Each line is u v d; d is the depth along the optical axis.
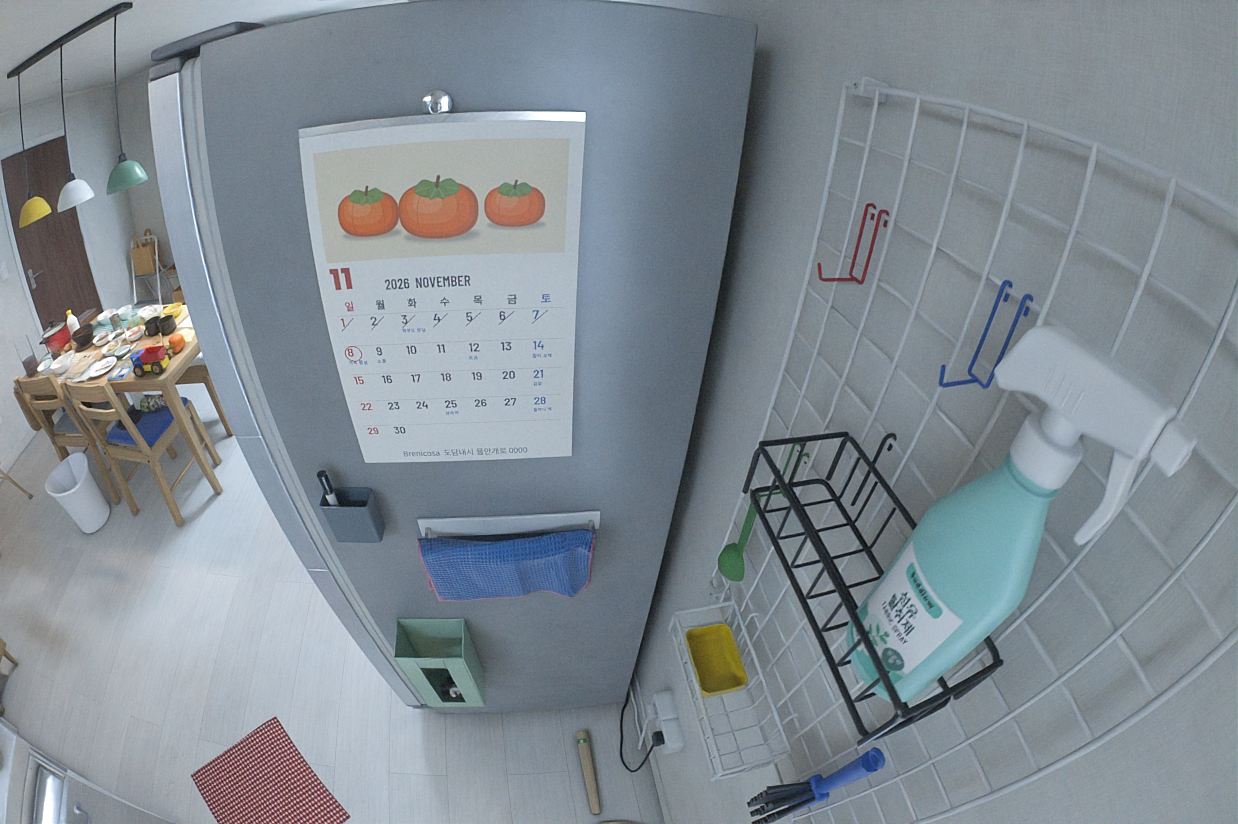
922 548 0.215
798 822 0.435
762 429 0.559
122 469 1.833
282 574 1.622
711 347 0.781
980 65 0.229
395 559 0.793
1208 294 0.109
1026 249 0.229
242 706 1.111
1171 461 0.094
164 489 1.575
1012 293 0.225
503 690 1.197
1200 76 0.079
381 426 0.615
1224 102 0.071
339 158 0.422
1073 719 0.156
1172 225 0.125
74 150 1.950
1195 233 0.111
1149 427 0.103
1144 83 0.116
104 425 1.604
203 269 0.454
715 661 0.589
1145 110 0.122
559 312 0.572
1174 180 0.106
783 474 0.511
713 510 0.788
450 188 0.467
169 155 0.367
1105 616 0.146
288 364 0.551
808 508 0.505
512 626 0.979
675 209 0.540
